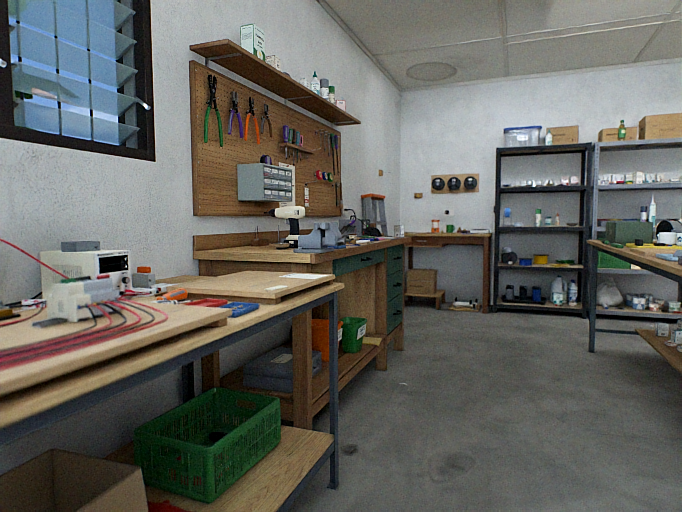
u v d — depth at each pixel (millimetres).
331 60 3464
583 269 4530
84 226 1509
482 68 4774
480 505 1605
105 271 1261
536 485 1723
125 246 1669
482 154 5224
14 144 1293
